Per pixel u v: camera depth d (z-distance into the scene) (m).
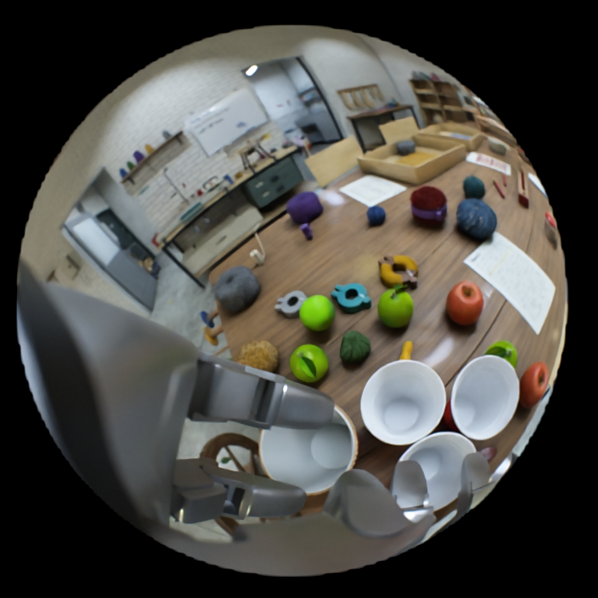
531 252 0.214
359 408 0.263
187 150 1.827
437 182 0.477
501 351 0.152
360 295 0.357
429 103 1.811
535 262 0.200
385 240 0.436
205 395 0.063
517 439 0.095
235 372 0.071
